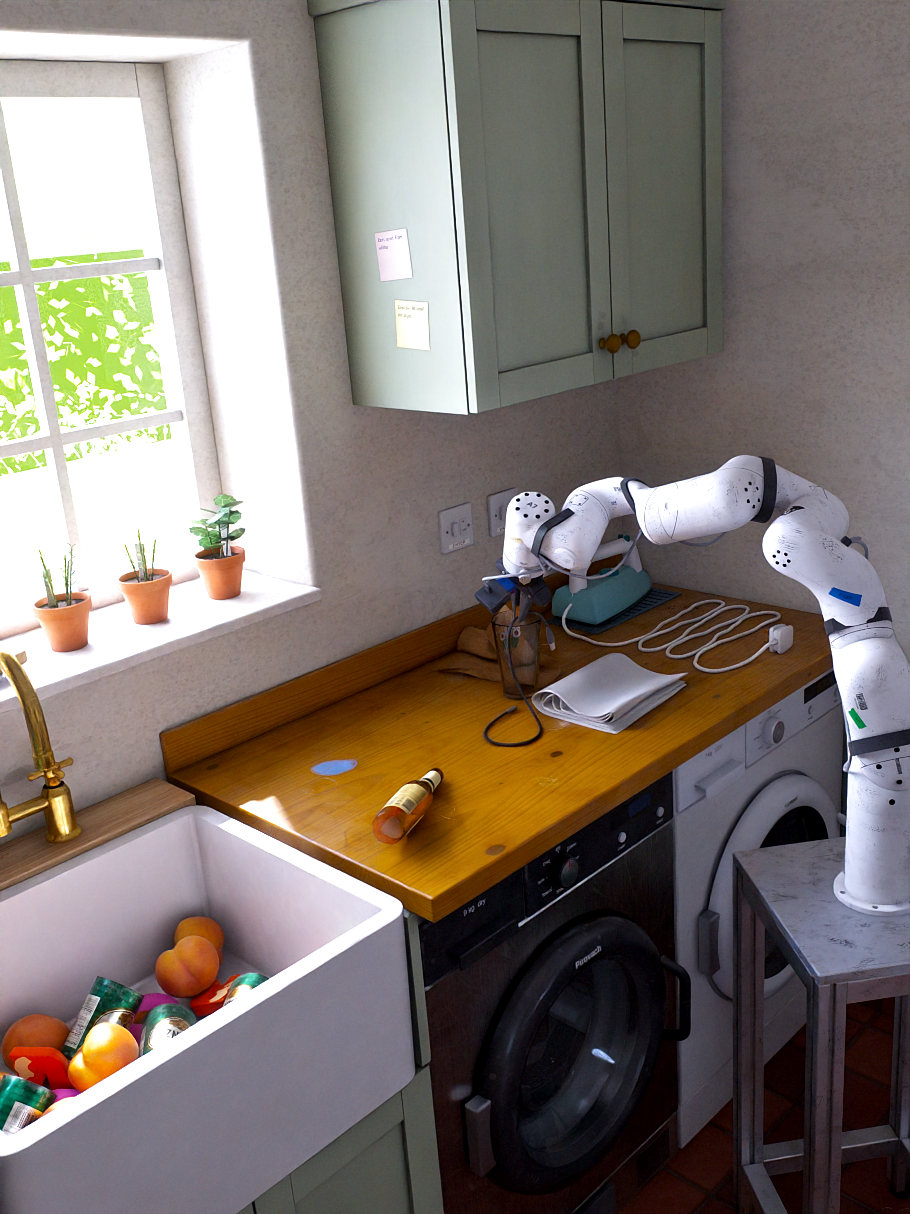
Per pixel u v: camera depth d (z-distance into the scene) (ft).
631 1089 6.644
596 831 6.171
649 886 6.661
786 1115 7.775
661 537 5.700
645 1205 7.163
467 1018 5.683
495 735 6.577
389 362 6.638
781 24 7.160
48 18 5.325
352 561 7.168
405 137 6.093
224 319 6.867
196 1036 4.386
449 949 5.469
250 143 6.284
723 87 7.523
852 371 7.455
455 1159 5.804
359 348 6.777
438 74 5.831
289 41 6.237
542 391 6.633
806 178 7.313
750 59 7.352
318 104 6.434
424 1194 5.595
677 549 8.763
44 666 6.020
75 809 6.109
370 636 7.384
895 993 5.378
